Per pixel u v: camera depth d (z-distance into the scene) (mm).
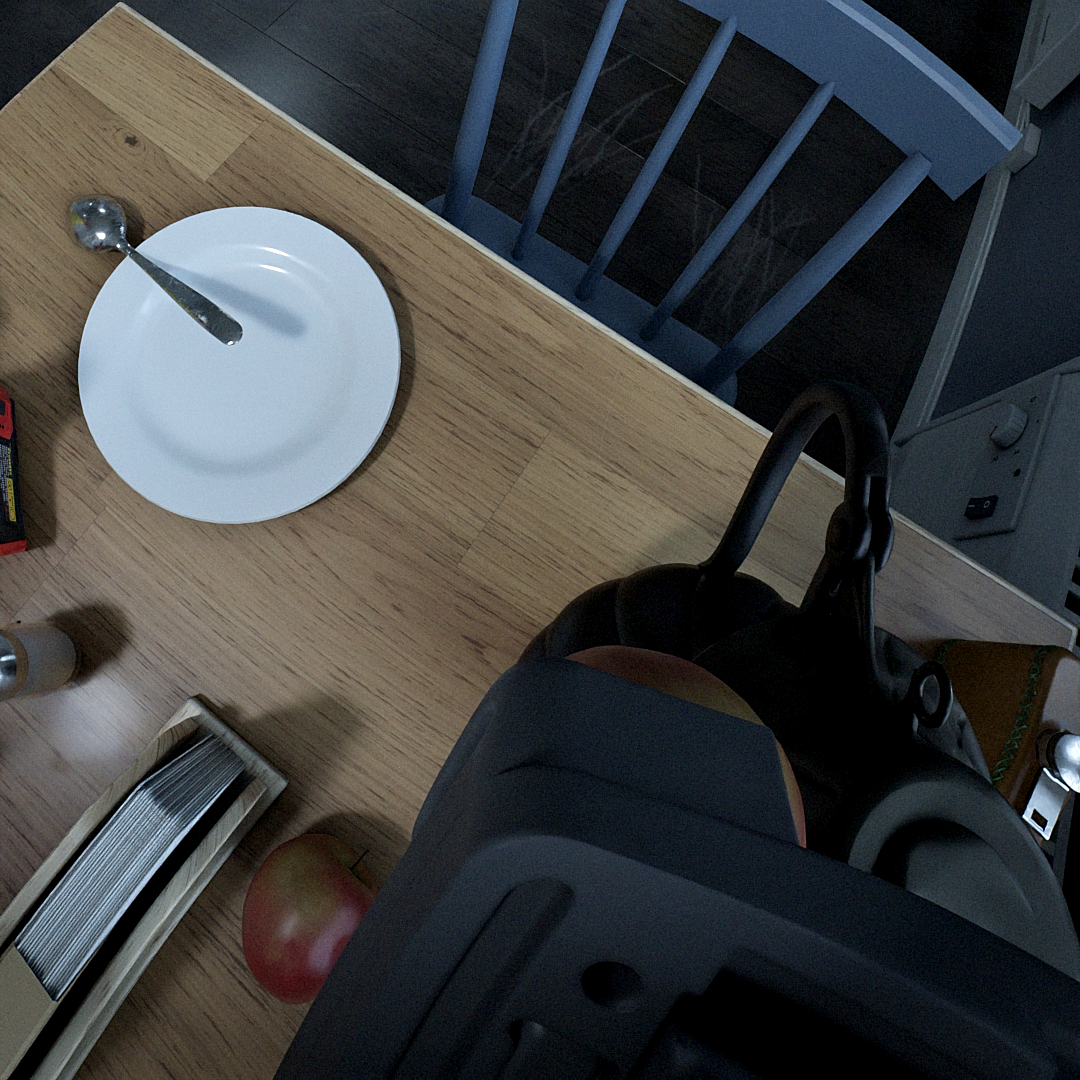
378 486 433
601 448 450
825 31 507
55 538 404
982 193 1397
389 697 377
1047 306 940
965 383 1056
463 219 812
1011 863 130
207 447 431
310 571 408
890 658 195
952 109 463
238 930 315
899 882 127
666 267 1308
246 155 533
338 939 276
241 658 382
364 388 445
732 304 1280
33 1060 284
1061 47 1143
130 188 516
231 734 354
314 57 1480
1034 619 398
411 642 392
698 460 447
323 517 423
